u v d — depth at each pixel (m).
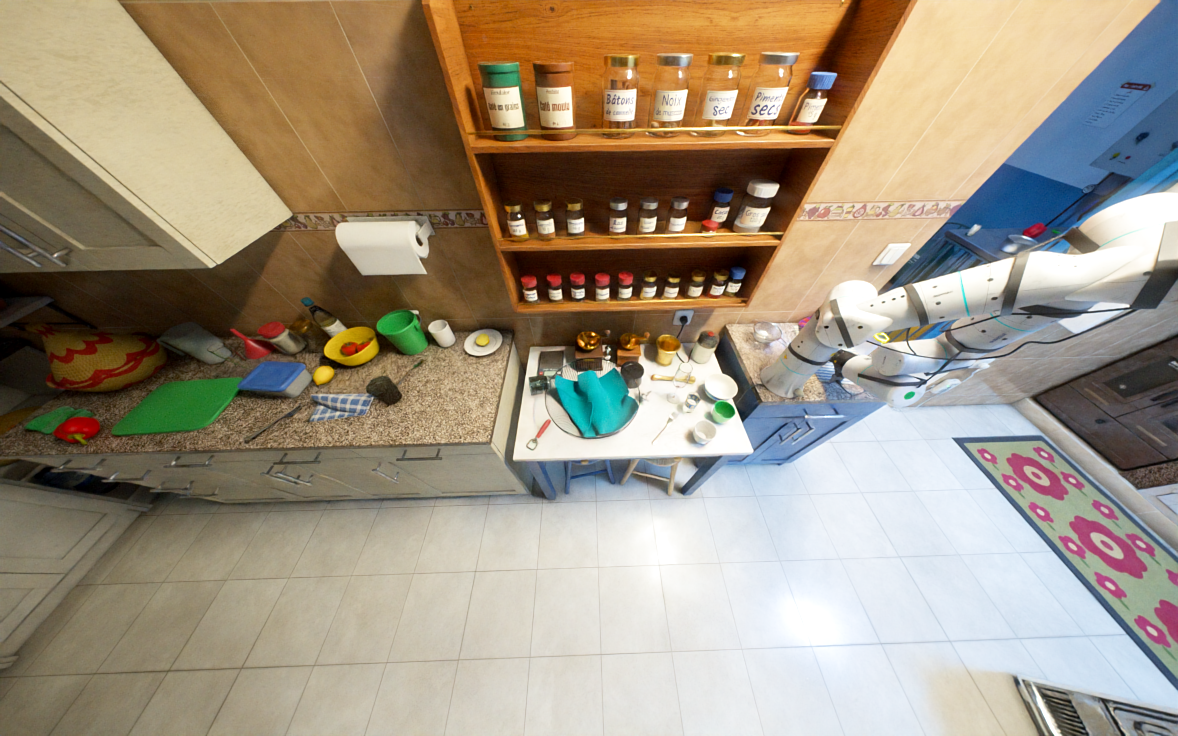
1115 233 0.480
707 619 1.319
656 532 1.546
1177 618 1.306
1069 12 0.604
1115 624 1.298
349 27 0.593
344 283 1.086
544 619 1.323
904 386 0.800
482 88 0.602
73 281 1.047
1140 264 0.443
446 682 1.199
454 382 1.111
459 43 0.592
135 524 1.590
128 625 1.321
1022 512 1.591
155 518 1.609
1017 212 2.310
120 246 0.646
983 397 1.951
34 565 1.288
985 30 0.621
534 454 1.047
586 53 0.627
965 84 0.689
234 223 0.733
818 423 1.268
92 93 0.526
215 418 1.014
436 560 1.472
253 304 1.153
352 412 1.020
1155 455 1.527
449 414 1.020
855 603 1.351
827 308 0.785
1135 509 1.580
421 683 1.198
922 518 1.579
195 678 1.212
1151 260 0.436
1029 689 1.135
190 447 0.947
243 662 1.241
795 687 1.183
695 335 1.373
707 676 1.204
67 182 0.544
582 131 0.620
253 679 1.209
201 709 1.157
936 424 1.945
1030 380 1.791
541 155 0.773
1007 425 1.936
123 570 1.455
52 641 1.288
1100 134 1.930
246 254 0.983
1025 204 2.266
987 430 1.914
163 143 0.613
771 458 1.627
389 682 1.200
